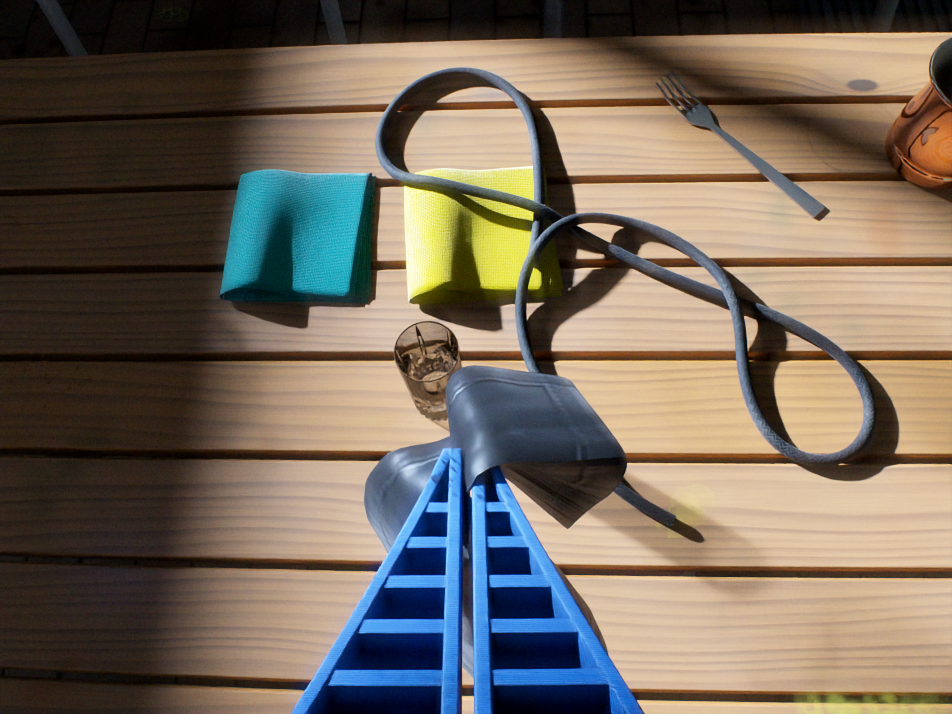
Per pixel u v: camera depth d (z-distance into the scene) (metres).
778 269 0.652
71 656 0.574
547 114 0.726
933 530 0.566
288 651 0.566
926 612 0.546
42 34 1.814
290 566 1.318
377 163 0.718
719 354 0.631
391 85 0.751
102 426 0.640
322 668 0.114
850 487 0.582
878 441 0.593
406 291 0.668
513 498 0.150
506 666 0.124
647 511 0.577
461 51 0.761
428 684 0.112
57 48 1.794
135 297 0.683
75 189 0.736
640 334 0.639
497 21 1.730
